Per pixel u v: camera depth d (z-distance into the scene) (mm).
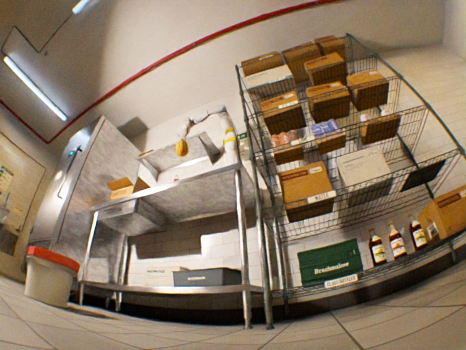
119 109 2743
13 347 106
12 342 117
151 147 2763
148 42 2003
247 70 1928
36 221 1630
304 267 784
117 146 2326
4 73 1826
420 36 1560
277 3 1663
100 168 2005
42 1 1265
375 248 701
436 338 101
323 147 1183
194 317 1323
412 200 1075
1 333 121
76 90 2382
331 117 1405
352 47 1967
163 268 1319
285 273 1264
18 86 2083
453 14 980
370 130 1052
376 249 696
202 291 951
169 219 1880
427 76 1443
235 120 2316
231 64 2295
